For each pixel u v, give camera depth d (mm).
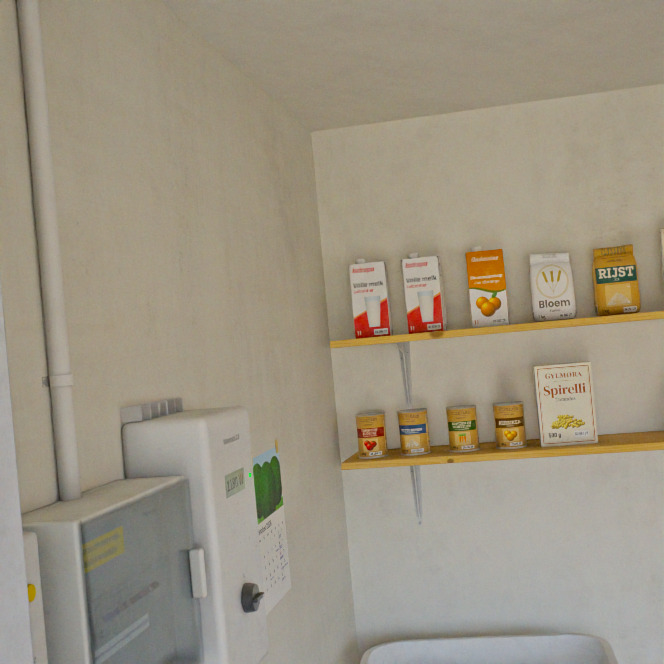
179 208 1571
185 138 1630
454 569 2558
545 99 2500
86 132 1257
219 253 1753
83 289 1208
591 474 2486
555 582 2506
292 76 2080
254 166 2038
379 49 1943
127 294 1338
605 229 2476
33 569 890
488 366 2538
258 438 1886
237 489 1348
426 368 2570
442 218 2560
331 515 2449
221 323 1728
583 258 2488
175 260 1532
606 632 2481
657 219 2451
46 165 1096
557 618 2506
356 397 2609
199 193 1675
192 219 1627
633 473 2466
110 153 1325
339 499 2559
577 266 2491
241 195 1924
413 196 2575
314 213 2578
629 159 2463
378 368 2596
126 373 1311
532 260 2363
